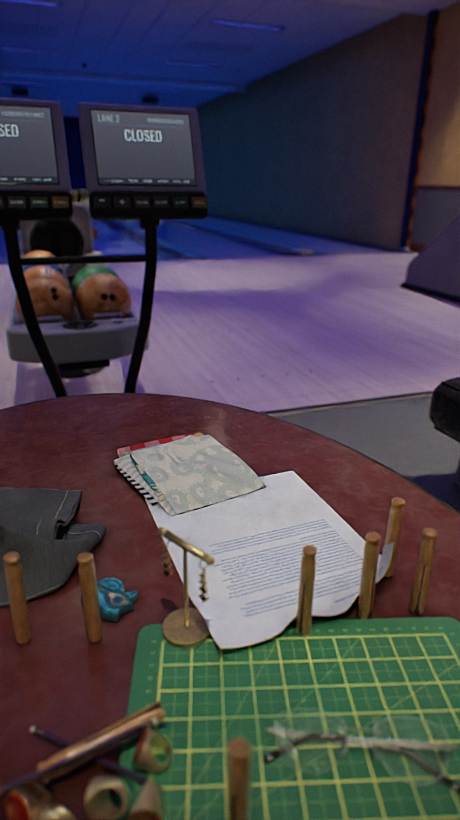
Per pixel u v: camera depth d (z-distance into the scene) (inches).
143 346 61.67
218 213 647.79
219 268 248.37
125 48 393.99
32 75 469.60
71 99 639.86
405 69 309.39
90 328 76.51
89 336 75.74
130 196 55.44
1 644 19.00
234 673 17.87
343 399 97.97
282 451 33.01
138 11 308.74
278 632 19.13
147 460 30.31
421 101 295.31
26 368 112.15
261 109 499.95
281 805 14.09
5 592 21.12
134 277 221.88
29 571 21.67
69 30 349.08
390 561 20.92
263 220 523.58
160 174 56.76
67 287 83.09
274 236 405.61
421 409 94.52
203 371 111.68
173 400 40.56
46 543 22.02
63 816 12.96
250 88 518.34
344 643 19.10
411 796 14.33
